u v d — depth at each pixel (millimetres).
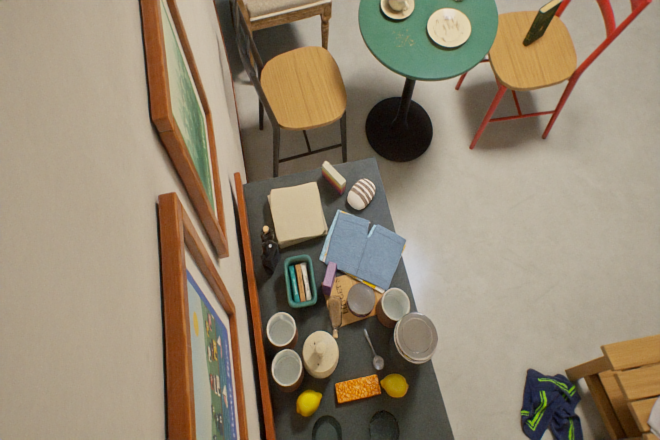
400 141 2629
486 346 2228
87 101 369
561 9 2379
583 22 2997
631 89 2803
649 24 2983
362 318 1329
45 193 278
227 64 2584
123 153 431
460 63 1927
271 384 1262
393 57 1938
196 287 595
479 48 1956
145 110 542
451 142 2664
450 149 2646
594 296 2332
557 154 2638
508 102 2772
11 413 220
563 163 2616
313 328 1320
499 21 2394
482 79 2836
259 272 1382
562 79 2257
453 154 2634
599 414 2132
